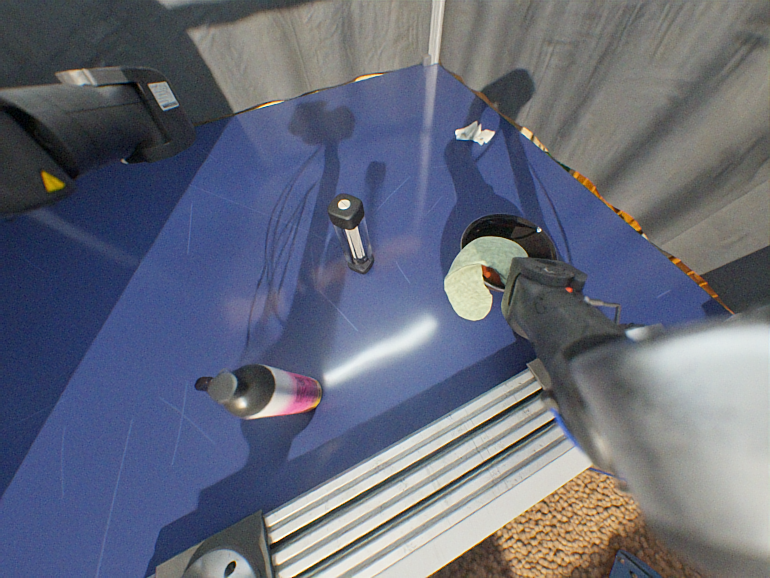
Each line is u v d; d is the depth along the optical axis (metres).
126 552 0.318
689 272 0.865
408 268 0.499
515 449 0.348
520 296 0.266
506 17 0.610
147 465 0.361
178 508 0.337
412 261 0.507
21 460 0.366
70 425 0.387
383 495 0.315
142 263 0.523
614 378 0.087
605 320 0.182
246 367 0.244
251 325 0.454
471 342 0.430
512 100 0.681
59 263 0.530
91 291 0.496
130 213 0.590
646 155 0.466
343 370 0.415
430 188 0.598
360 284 0.486
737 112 0.354
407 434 0.371
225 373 0.214
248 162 0.660
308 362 0.422
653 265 0.488
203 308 0.472
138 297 0.487
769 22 0.301
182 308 0.473
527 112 0.664
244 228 0.558
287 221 0.564
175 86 0.669
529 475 0.321
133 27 0.560
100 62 0.580
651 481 0.079
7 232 0.575
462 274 0.411
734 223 0.400
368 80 0.835
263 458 0.362
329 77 0.801
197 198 0.605
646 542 0.927
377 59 0.824
